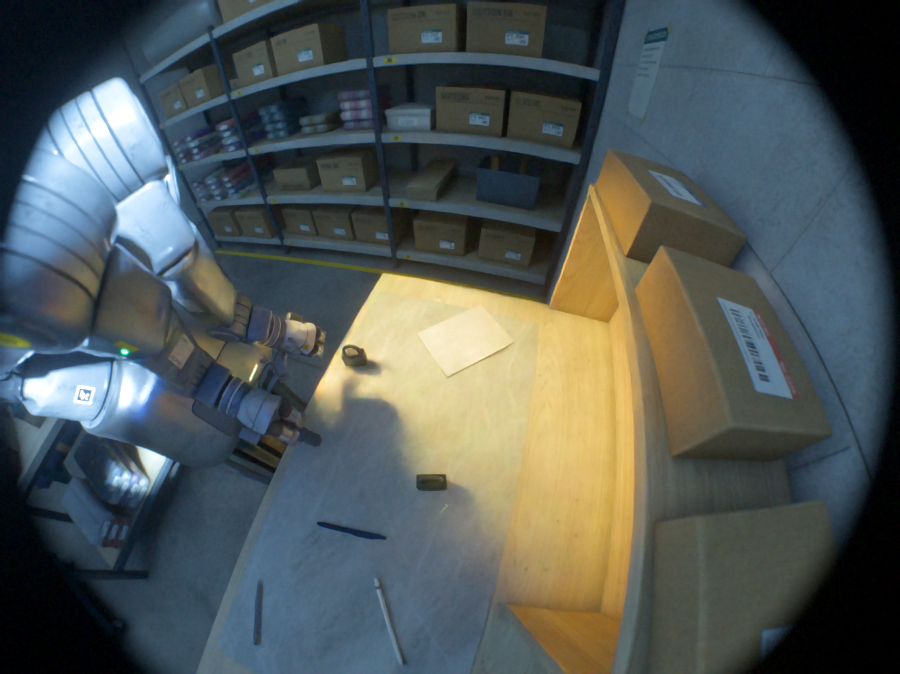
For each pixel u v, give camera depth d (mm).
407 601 371
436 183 1714
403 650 314
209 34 895
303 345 477
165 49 996
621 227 349
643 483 171
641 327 260
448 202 1744
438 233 1993
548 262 2296
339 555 416
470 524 460
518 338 720
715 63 256
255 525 434
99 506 695
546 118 1210
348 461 531
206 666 234
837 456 104
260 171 2151
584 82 1256
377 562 414
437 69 1456
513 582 392
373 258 2371
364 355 653
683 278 206
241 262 2445
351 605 360
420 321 755
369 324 749
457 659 305
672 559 116
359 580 391
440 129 1396
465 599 375
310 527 444
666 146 480
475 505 482
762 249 231
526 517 466
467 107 1257
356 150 1796
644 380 222
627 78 682
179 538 981
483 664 299
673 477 168
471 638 329
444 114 1318
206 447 379
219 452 410
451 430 576
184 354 233
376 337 723
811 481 122
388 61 1064
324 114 1489
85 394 206
